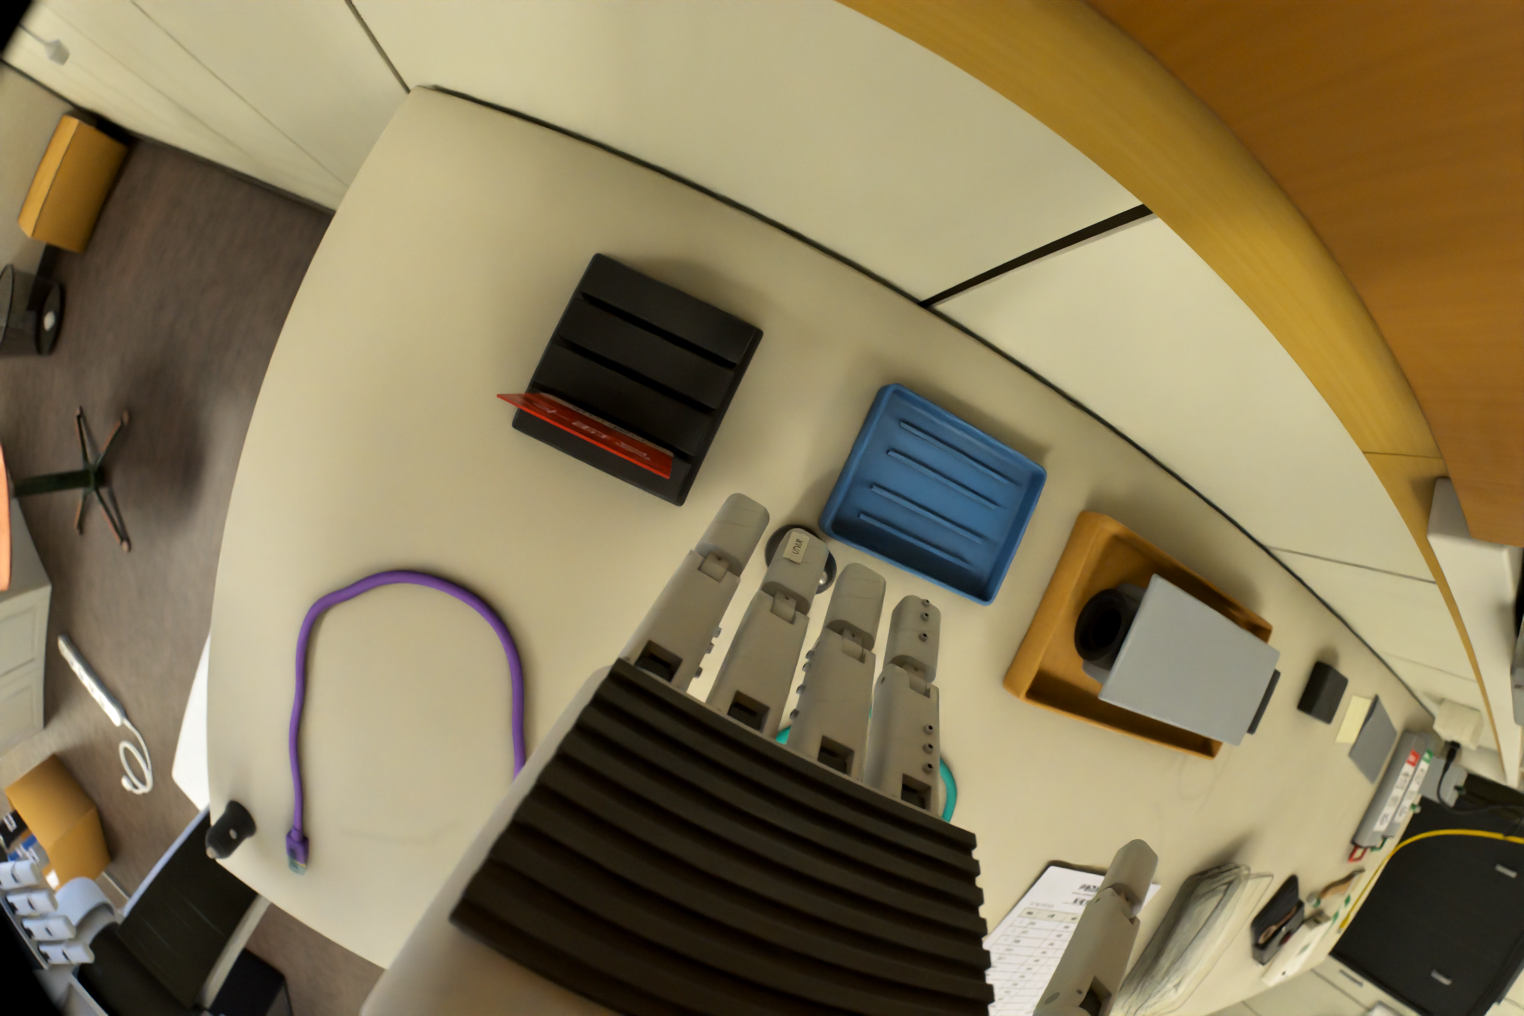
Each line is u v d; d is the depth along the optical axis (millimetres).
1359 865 515
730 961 57
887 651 173
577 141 237
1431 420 60
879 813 98
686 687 118
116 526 733
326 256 213
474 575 244
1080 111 82
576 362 224
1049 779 318
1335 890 479
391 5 147
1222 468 276
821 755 121
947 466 283
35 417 593
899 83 137
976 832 310
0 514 288
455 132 222
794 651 142
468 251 231
